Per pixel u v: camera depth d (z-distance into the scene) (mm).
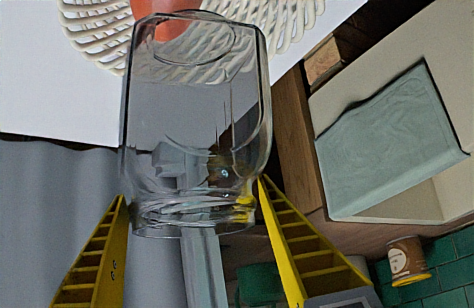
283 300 1264
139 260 483
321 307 109
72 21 211
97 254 131
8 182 385
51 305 102
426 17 605
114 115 436
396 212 855
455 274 1082
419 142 588
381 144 644
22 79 315
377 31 987
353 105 712
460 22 553
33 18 248
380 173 640
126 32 270
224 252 810
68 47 308
